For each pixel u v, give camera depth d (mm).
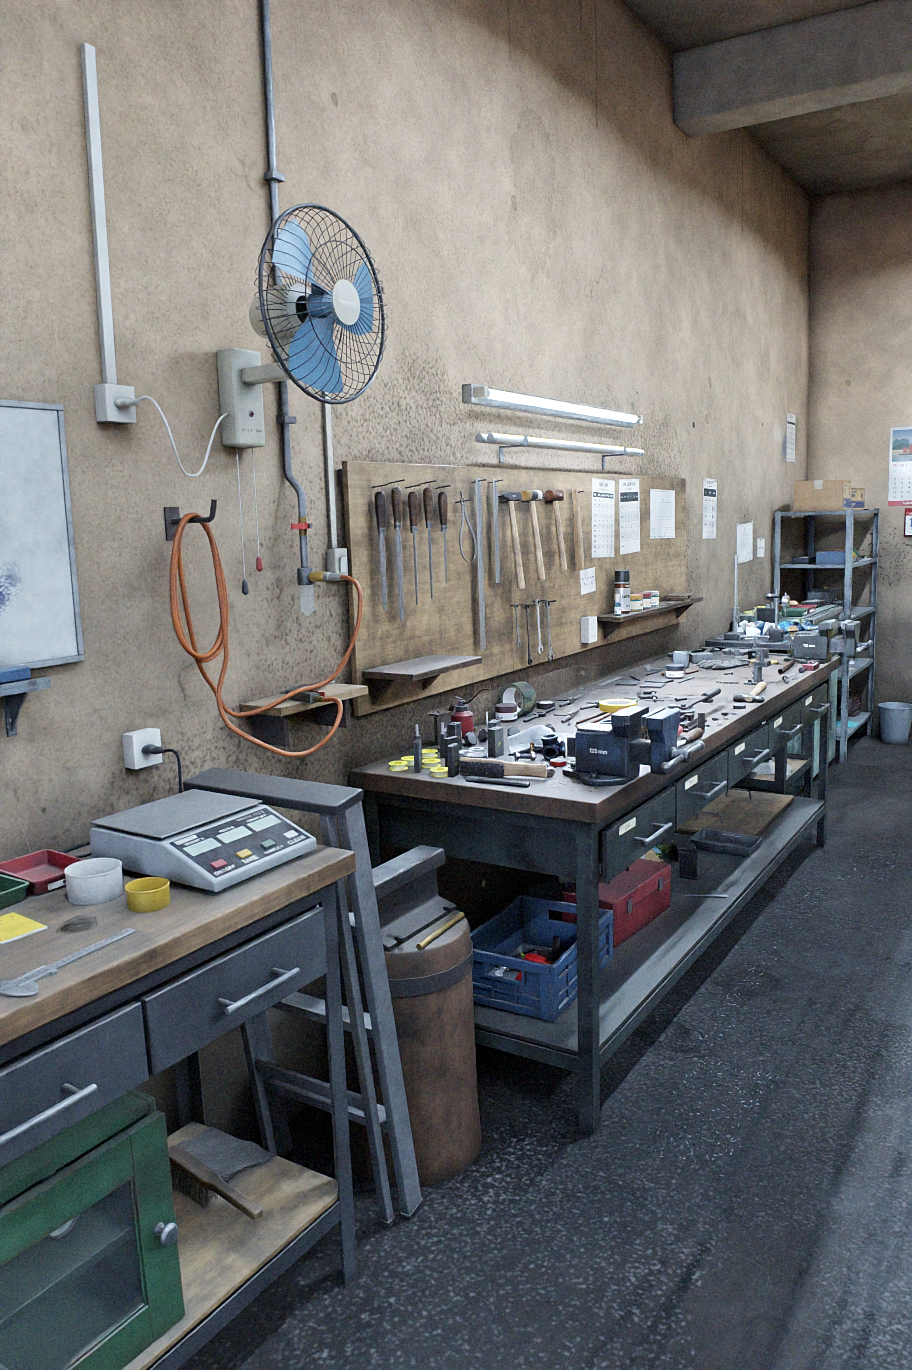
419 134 2776
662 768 2281
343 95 2494
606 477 3875
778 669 4096
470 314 3053
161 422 2077
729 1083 2656
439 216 2883
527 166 3294
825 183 6100
